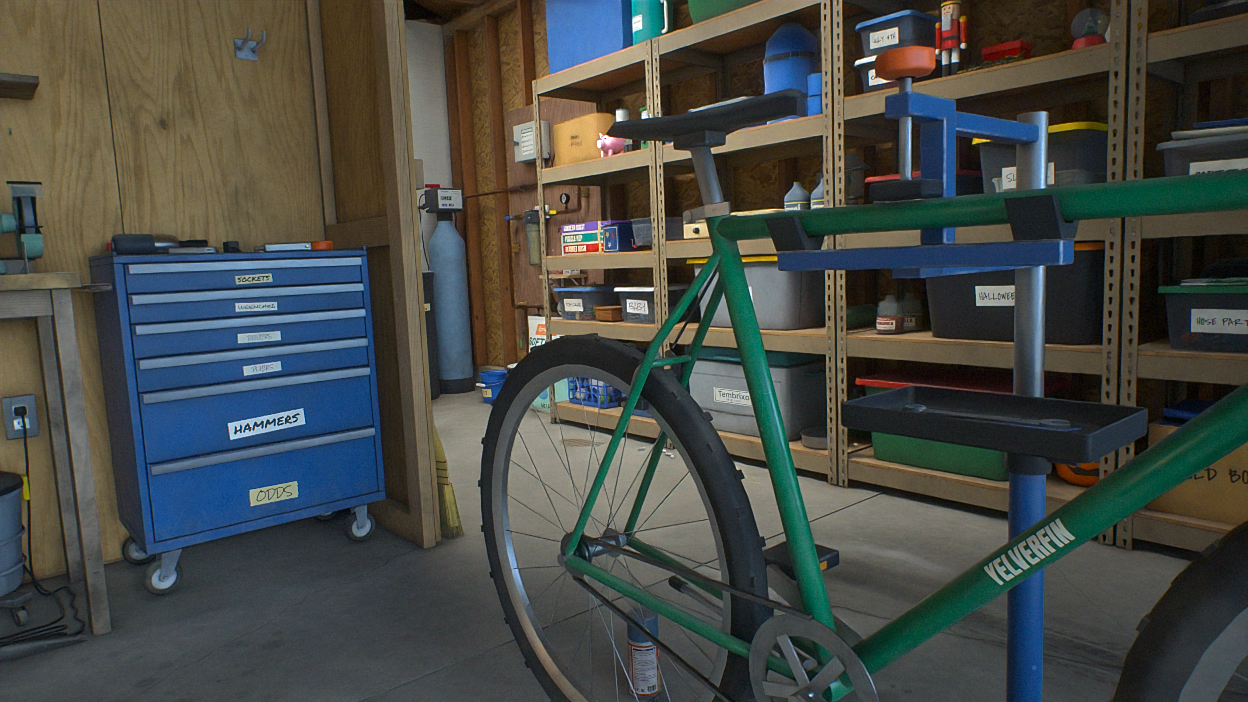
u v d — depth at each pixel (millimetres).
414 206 2417
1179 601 625
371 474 2554
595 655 1782
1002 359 2468
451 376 5529
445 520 2591
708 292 3438
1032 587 1000
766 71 3221
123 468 2305
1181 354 2109
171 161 2536
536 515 2790
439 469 2606
